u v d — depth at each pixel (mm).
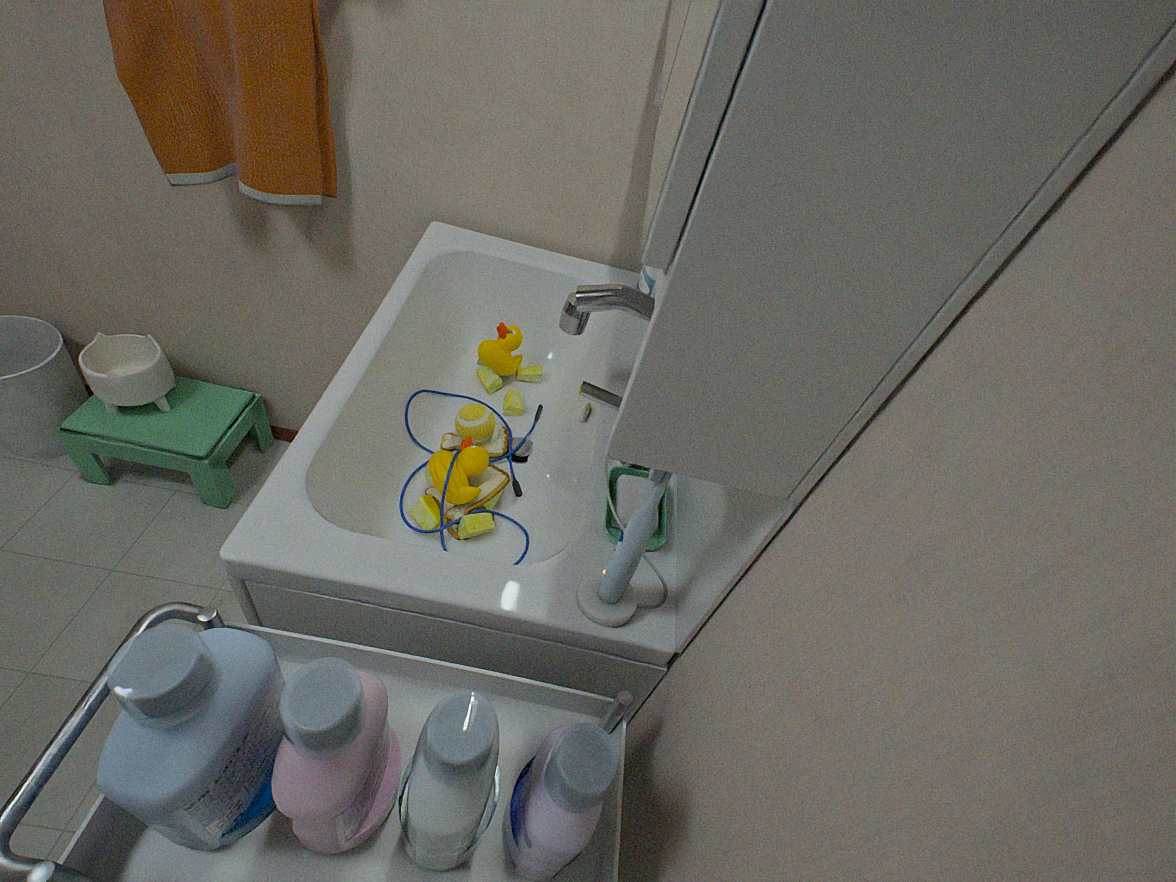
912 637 303
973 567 275
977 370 302
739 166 281
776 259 310
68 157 1192
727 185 287
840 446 398
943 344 332
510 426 1049
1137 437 218
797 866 362
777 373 362
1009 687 245
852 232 296
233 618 1375
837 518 395
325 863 562
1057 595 233
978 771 251
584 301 763
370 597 655
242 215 1222
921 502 318
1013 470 266
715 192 290
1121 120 253
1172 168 232
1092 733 211
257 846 562
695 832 519
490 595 653
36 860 465
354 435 827
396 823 589
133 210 1253
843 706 347
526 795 508
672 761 613
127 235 1299
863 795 316
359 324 1377
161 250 1313
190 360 1542
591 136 1015
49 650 1279
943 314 321
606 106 981
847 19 240
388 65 988
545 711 677
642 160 1031
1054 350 261
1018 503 259
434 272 1074
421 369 1032
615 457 437
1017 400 273
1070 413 246
